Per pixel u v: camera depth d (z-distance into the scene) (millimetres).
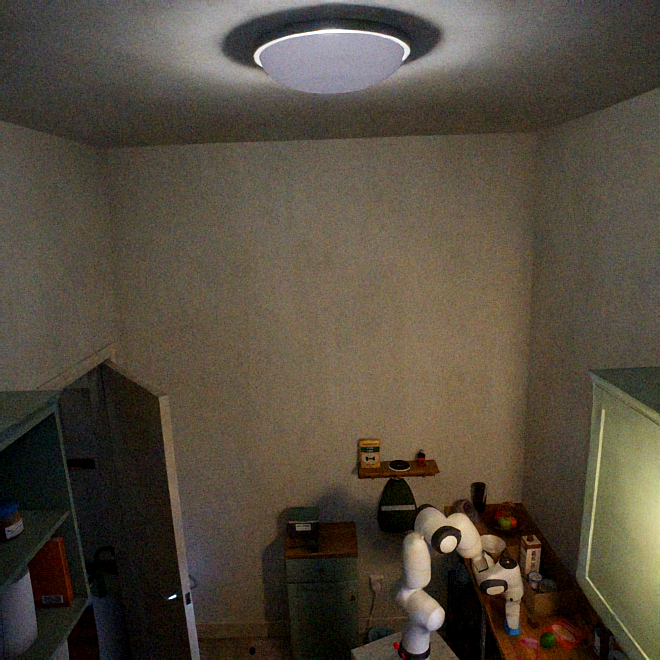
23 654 1496
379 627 3169
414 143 2657
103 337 2587
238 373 2906
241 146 2651
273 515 3093
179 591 2252
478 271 2798
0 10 913
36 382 1968
